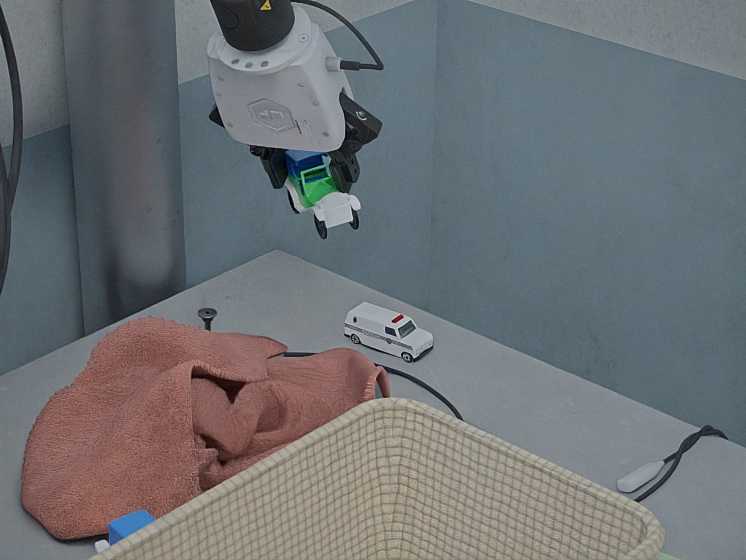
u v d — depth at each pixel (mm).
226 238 1883
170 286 1676
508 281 2097
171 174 1630
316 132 1411
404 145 2062
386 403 1234
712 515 1348
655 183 1904
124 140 1589
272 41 1348
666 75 1847
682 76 1834
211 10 1760
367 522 1257
